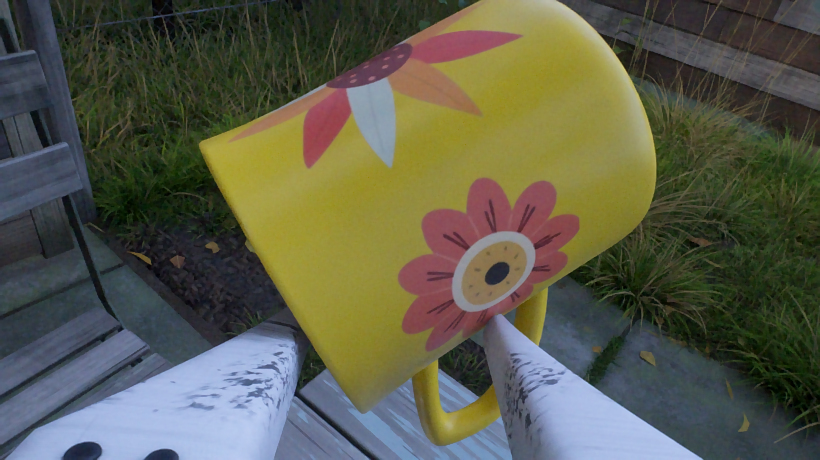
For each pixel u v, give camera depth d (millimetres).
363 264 122
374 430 405
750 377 1493
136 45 2557
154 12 2491
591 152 134
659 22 2679
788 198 2293
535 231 135
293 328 125
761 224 2126
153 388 93
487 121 129
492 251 132
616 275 1615
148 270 1477
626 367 1452
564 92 132
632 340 1535
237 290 1467
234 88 2341
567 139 132
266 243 118
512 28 139
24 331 1266
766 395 1447
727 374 1486
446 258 128
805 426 1337
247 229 118
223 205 1740
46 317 1306
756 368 1491
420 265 126
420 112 129
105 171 1732
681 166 2367
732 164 2507
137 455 77
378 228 123
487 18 144
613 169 137
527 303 185
